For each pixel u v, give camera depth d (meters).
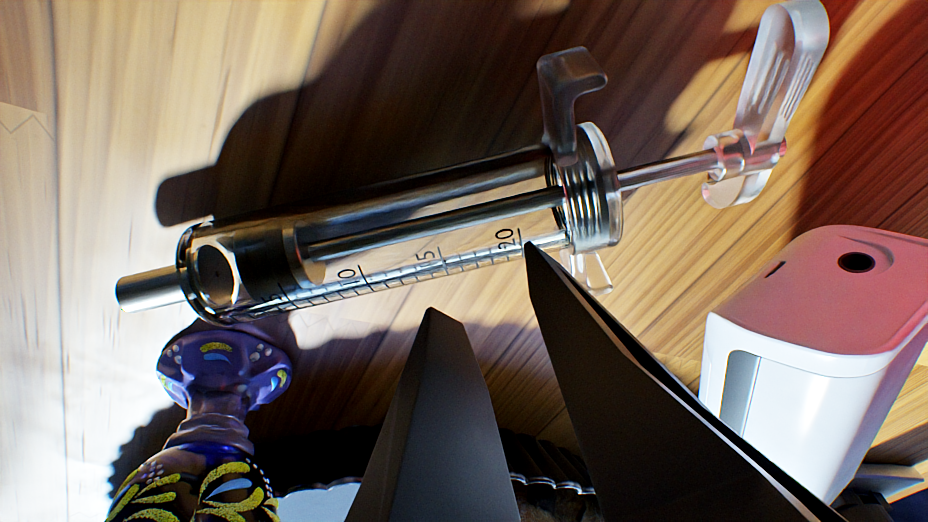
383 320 0.170
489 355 0.192
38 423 0.181
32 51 0.101
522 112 0.125
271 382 0.170
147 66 0.106
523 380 0.206
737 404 0.143
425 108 0.121
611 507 0.057
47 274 0.138
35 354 0.158
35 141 0.113
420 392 0.097
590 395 0.068
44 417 0.180
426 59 0.113
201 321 0.158
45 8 0.096
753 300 0.129
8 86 0.105
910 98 0.138
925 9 0.121
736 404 0.144
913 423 0.296
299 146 0.123
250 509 0.130
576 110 0.127
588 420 0.066
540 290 0.089
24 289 0.140
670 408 0.059
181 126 0.116
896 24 0.123
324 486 0.179
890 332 0.107
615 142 0.135
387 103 0.119
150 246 0.137
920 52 0.129
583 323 0.077
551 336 0.080
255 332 0.165
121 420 0.187
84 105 0.109
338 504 0.256
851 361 0.106
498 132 0.128
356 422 0.210
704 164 0.120
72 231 0.130
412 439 0.091
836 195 0.159
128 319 0.153
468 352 0.114
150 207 0.129
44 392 0.170
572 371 0.073
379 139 0.124
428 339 0.106
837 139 0.144
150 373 0.171
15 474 0.201
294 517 0.259
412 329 0.175
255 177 0.127
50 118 0.110
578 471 0.236
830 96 0.134
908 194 0.164
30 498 0.215
